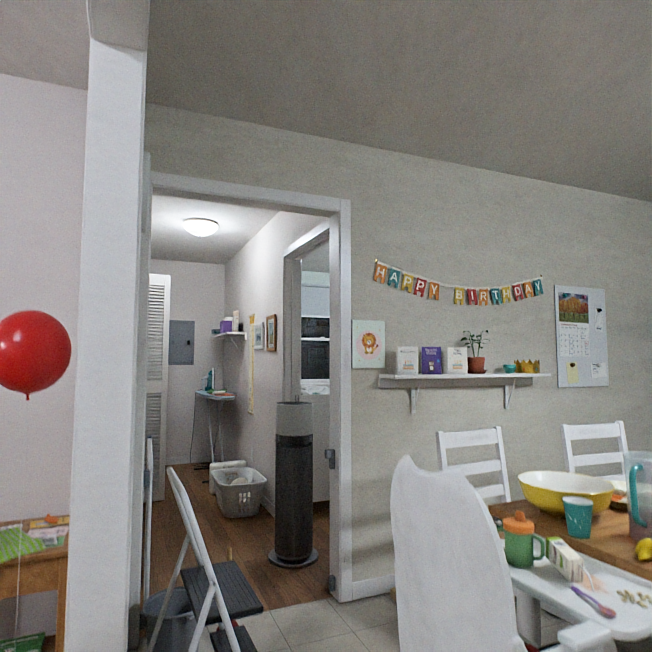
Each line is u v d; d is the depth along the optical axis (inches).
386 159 106.44
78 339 46.74
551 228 124.82
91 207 47.86
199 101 86.76
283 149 96.94
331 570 98.22
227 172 92.03
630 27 67.36
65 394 78.57
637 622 36.55
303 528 112.69
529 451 116.27
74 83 81.16
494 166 115.66
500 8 63.76
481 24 66.79
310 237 122.25
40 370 56.82
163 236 181.47
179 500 67.89
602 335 128.63
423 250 108.51
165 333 165.75
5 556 59.49
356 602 94.41
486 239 115.97
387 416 101.70
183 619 71.91
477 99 85.99
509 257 118.42
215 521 141.75
